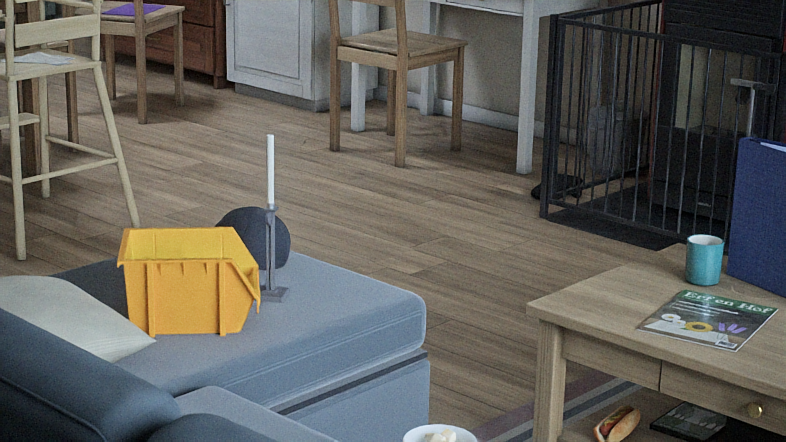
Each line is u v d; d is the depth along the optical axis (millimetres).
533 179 5637
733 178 4973
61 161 5744
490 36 6361
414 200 5334
